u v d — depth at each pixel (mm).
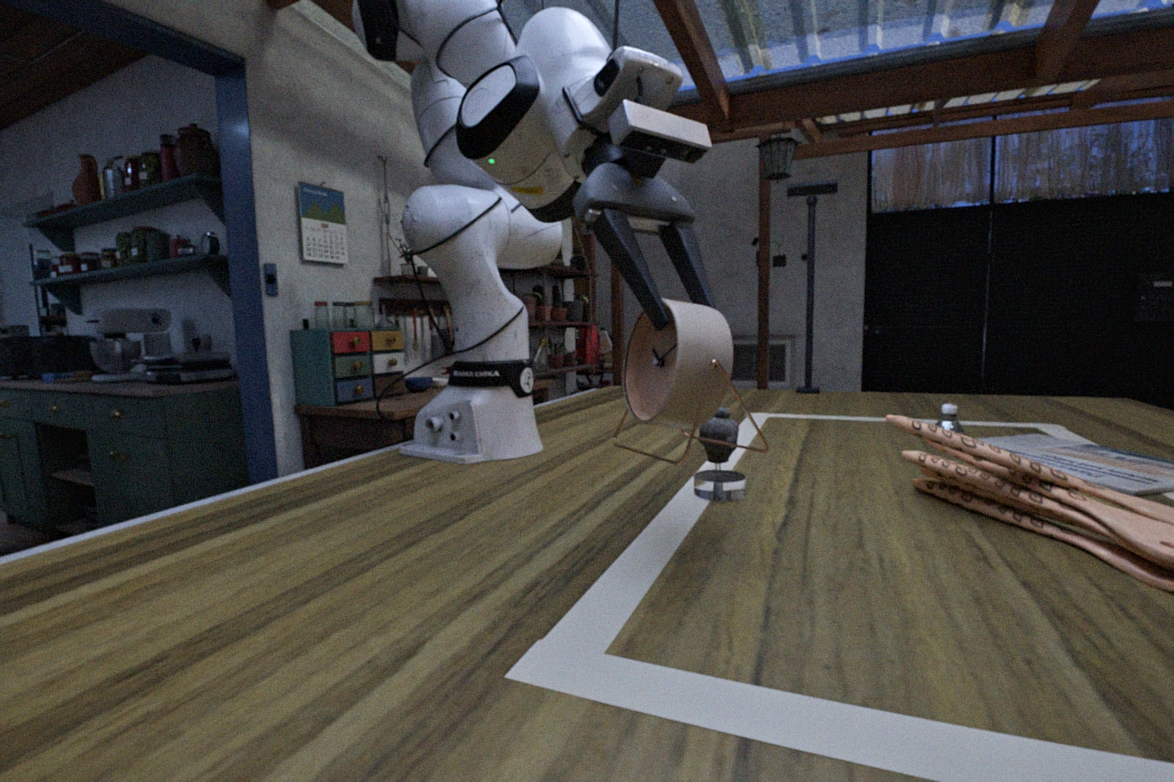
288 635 344
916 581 398
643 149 451
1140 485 577
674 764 236
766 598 381
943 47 1965
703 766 235
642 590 397
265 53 1882
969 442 505
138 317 2613
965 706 265
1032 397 1304
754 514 551
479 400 795
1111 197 4626
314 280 2105
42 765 234
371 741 253
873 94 2097
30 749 243
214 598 394
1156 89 4311
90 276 2849
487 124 532
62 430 2837
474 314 789
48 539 2885
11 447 2904
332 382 1961
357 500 624
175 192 2540
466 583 414
